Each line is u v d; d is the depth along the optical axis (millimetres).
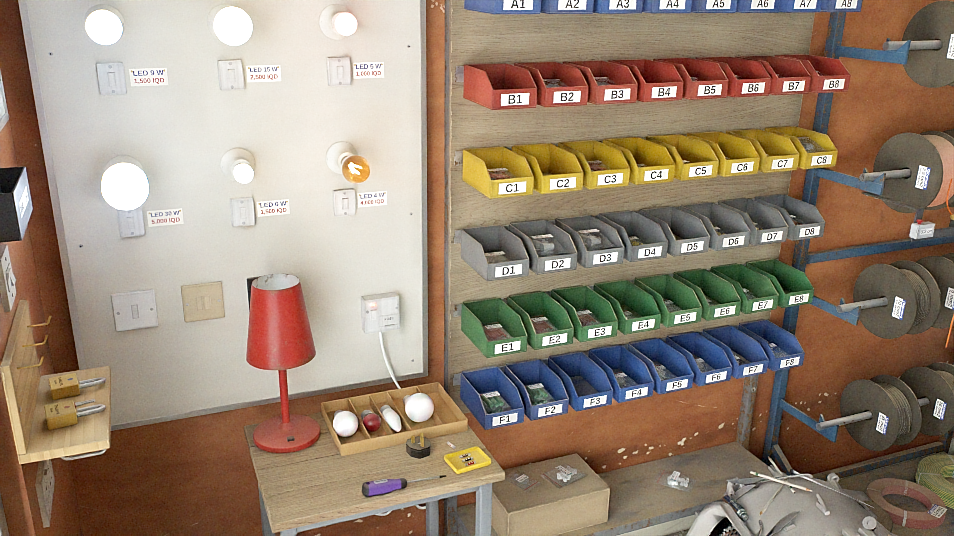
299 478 1721
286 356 1734
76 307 1722
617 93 1841
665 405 2510
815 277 2579
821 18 2267
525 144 1987
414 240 1967
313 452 1815
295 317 1733
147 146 1674
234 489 2046
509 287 2108
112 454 1899
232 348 1880
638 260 2016
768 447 2705
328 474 1736
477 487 1764
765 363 2298
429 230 2022
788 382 2686
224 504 2049
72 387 1421
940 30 2128
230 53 1677
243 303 1856
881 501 2711
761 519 1989
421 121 1876
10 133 1598
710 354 2332
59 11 1540
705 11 1863
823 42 2296
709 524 2088
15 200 1239
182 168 1713
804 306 2601
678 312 2117
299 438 1829
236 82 1684
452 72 1867
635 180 1943
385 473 1742
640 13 1999
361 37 1766
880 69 2407
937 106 2542
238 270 1828
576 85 1852
